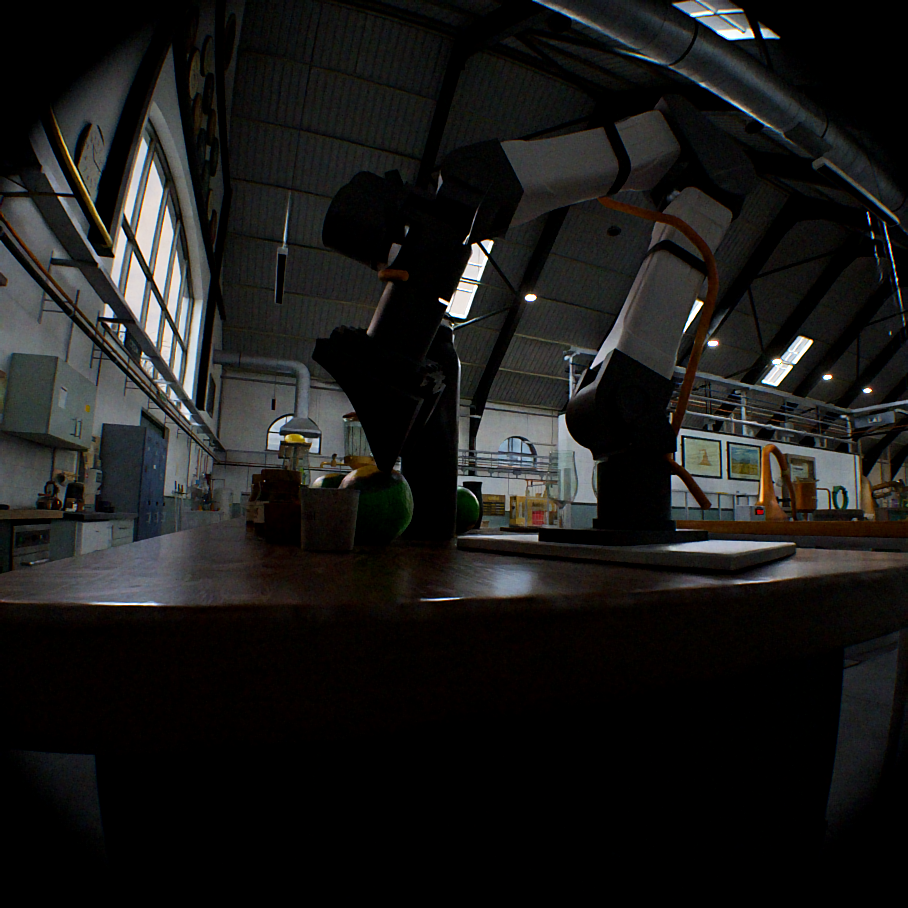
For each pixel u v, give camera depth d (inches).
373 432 16.46
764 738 9.97
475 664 6.28
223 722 5.10
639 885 8.41
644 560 11.42
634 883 8.37
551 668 6.70
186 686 5.00
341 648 5.67
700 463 217.20
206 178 324.01
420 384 15.68
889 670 106.02
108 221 150.11
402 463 22.68
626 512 15.12
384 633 5.87
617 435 14.97
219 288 445.74
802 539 42.20
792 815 10.31
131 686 4.78
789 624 8.78
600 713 8.34
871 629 10.03
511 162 15.43
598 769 8.23
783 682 10.33
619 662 7.15
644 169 17.00
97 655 4.69
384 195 14.88
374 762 6.81
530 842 7.62
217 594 6.01
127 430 185.12
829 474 259.25
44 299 120.62
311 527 13.38
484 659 6.34
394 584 7.55
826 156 174.88
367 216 14.73
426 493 21.77
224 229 429.98
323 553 12.78
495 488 517.05
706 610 7.92
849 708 85.76
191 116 234.28
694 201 16.38
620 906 8.21
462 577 8.67
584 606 7.03
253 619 5.37
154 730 4.82
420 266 15.07
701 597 7.94
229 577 7.58
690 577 9.42
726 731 9.51
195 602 5.40
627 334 15.57
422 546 16.80
